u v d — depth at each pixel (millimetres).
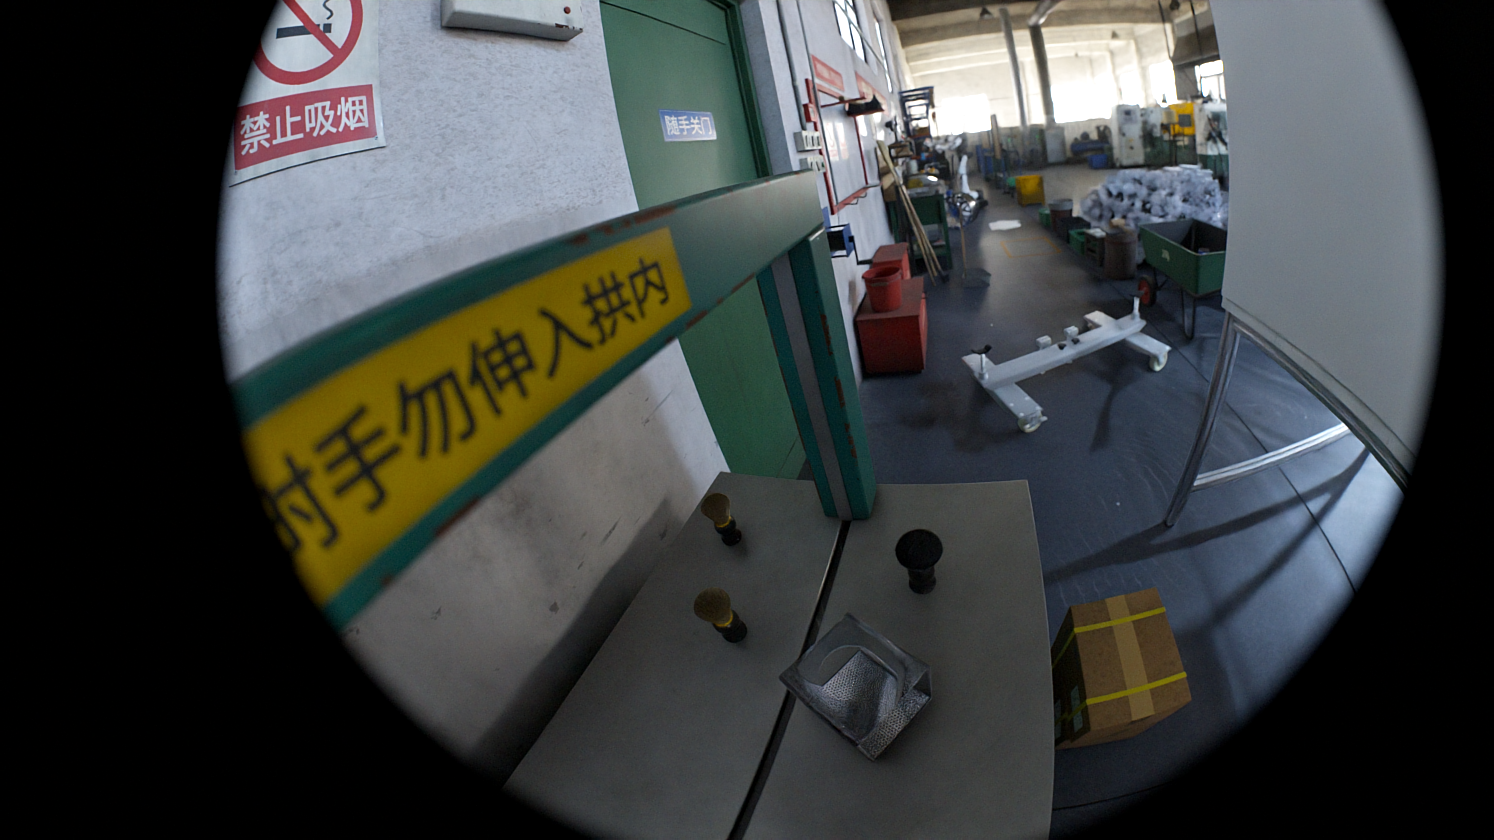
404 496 64
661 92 1033
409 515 64
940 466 1548
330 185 214
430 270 347
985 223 5696
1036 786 143
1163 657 386
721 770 208
